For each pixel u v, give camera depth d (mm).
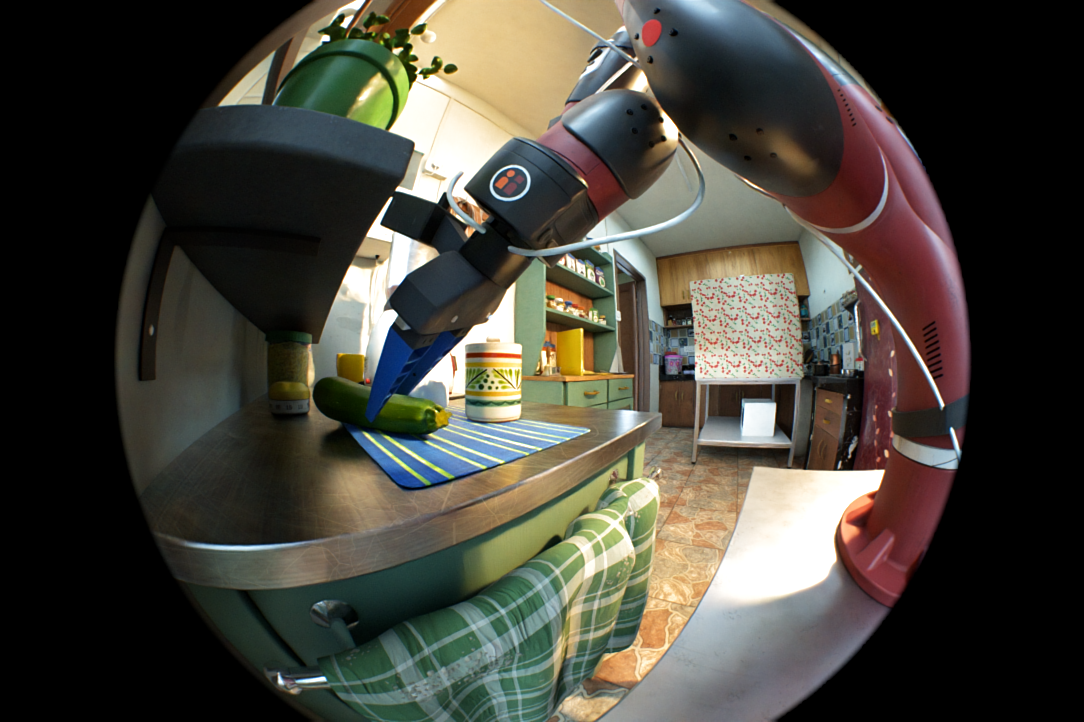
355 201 90
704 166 1656
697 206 125
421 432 215
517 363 329
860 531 59
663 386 3574
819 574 61
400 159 81
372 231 669
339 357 587
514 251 168
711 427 2314
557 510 218
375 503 98
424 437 225
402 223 164
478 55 770
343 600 72
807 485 182
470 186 129
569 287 1803
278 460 109
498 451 197
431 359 240
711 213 2381
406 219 163
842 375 819
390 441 200
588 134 125
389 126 125
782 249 2497
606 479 293
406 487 122
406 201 160
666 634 437
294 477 97
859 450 536
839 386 788
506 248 170
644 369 3266
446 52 696
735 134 68
